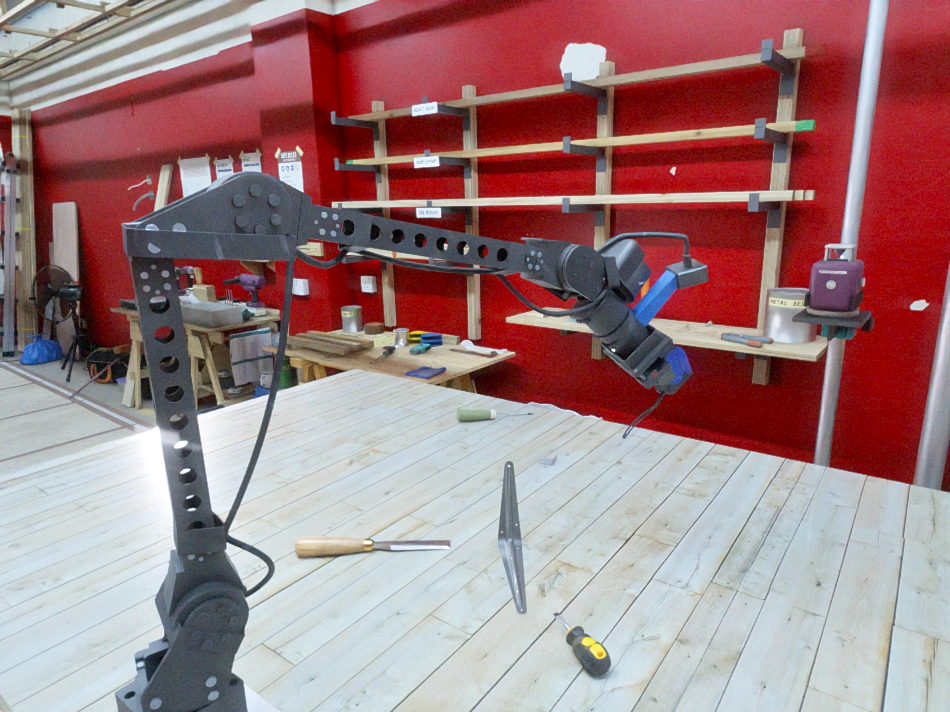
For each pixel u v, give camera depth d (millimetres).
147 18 4303
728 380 2300
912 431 1965
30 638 812
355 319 3308
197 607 575
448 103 2689
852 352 2025
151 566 970
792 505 1118
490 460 1339
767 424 2243
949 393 1216
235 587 605
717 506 1120
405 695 705
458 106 2659
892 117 1833
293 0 3098
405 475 1274
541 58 2507
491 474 1271
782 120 1975
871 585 885
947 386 1214
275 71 3301
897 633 787
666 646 773
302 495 1196
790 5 1935
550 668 741
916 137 1807
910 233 1863
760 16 1992
